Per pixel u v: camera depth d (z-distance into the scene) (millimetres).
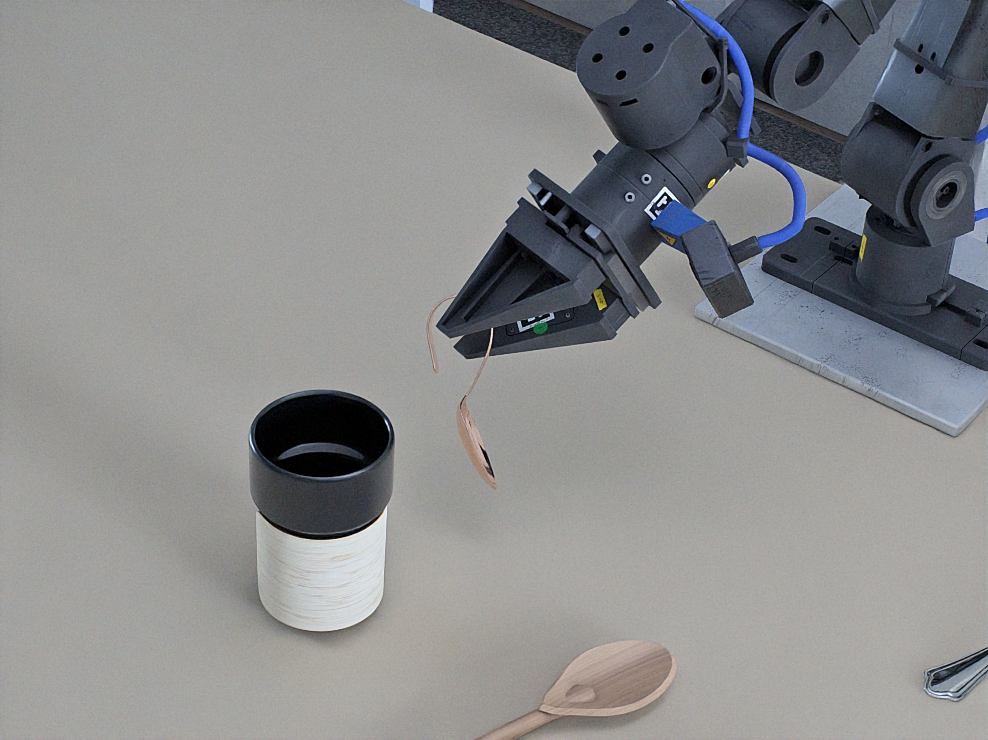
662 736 1377
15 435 1561
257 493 1375
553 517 1523
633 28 1413
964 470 1580
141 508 1510
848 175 1640
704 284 1410
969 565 1506
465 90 1929
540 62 1970
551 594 1466
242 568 1471
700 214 1804
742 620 1457
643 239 1456
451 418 1597
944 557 1511
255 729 1366
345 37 1987
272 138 1859
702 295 1722
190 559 1475
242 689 1390
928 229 1621
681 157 1453
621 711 1375
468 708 1387
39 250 1726
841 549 1512
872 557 1508
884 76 1609
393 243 1754
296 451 1424
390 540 1498
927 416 1611
